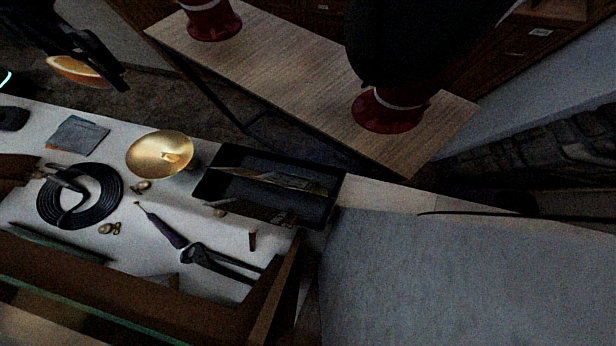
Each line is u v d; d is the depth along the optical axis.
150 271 0.309
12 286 0.117
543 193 0.934
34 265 0.140
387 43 0.124
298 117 0.483
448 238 0.064
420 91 0.325
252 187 0.341
